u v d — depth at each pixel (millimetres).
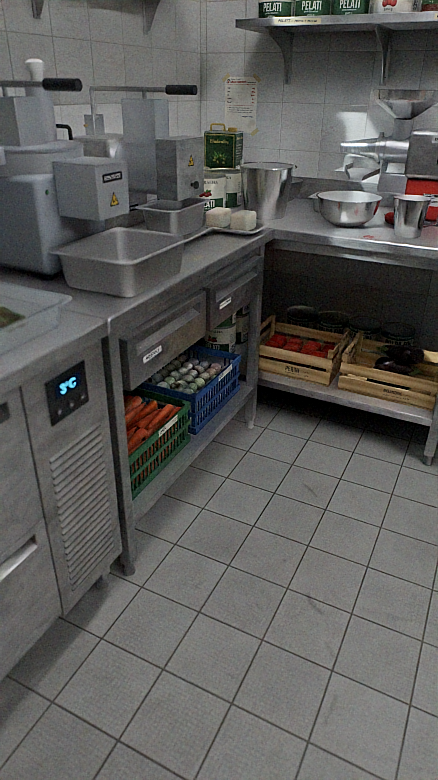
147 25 2200
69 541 1367
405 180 2207
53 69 1841
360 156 2315
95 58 2005
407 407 2260
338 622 1603
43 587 1315
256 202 2204
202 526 1945
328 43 2362
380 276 2695
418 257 1941
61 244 1491
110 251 1624
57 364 1175
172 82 2470
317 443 2407
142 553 1830
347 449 2371
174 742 1304
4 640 1228
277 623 1597
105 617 1608
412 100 1994
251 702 1391
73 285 1447
